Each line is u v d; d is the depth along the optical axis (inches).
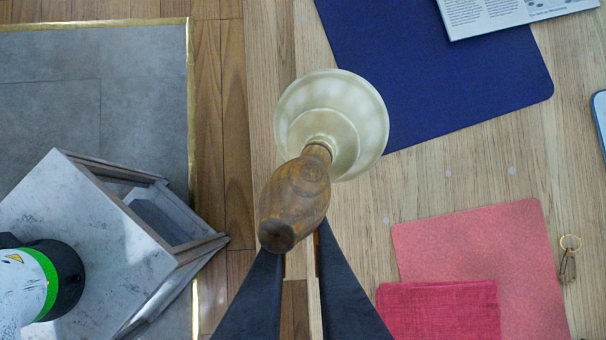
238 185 52.20
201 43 54.18
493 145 23.39
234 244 51.31
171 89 53.26
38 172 27.57
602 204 23.29
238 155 52.65
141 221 29.04
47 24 53.40
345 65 23.46
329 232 5.56
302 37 23.61
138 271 27.12
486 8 24.00
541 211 22.95
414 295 21.83
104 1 54.26
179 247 30.49
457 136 23.35
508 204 22.91
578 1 24.45
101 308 26.72
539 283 22.46
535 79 23.91
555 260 22.77
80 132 52.05
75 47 53.33
